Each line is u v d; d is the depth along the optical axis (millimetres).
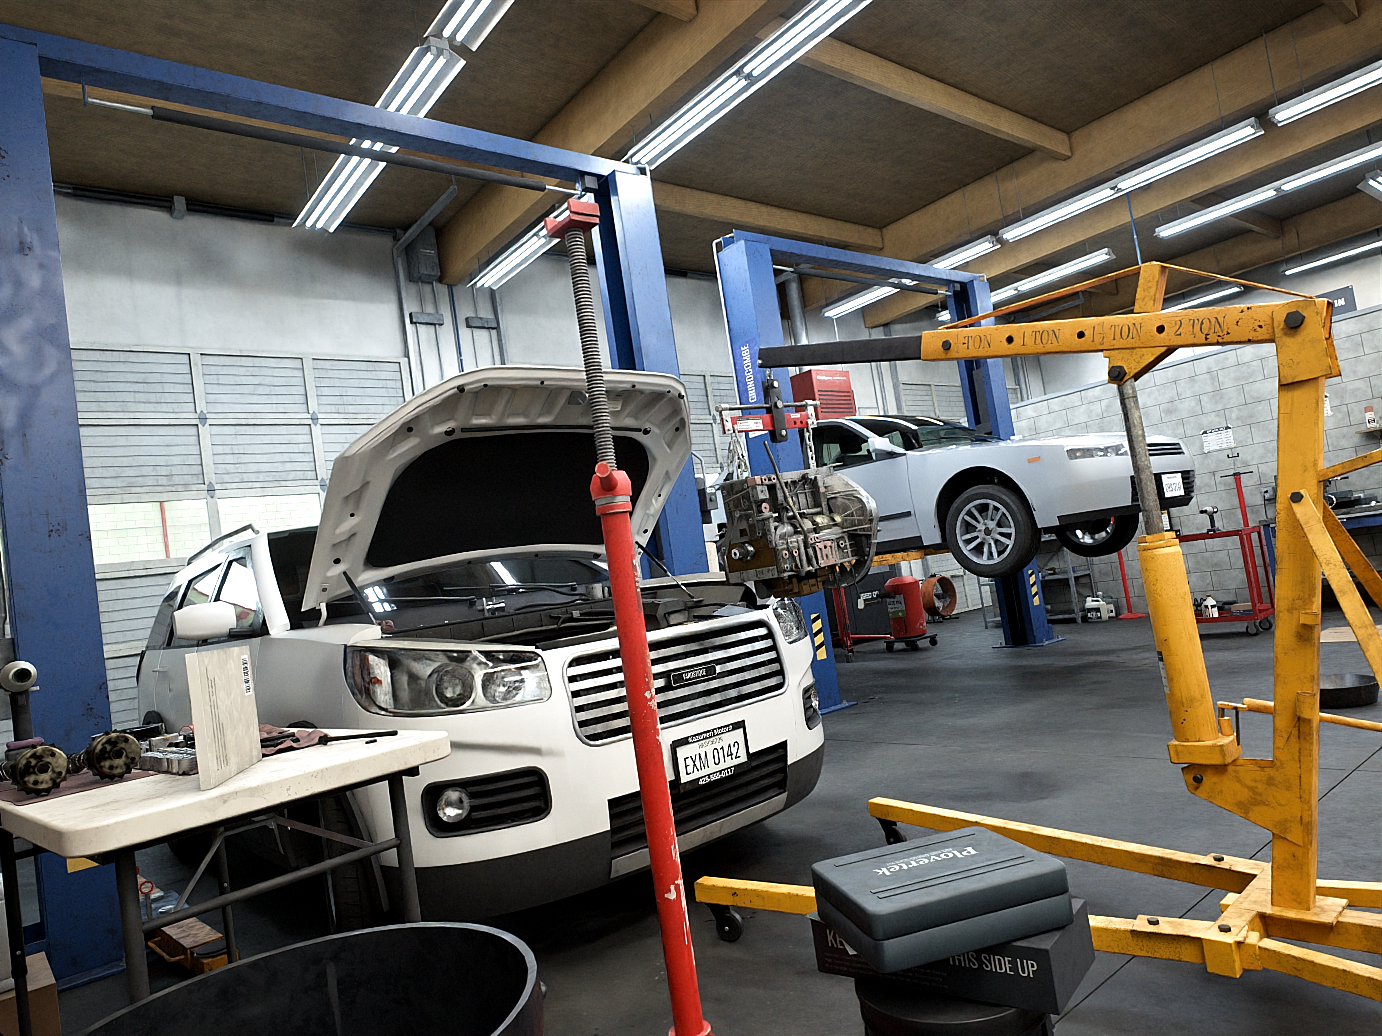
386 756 1547
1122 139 8572
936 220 10218
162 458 7270
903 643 10578
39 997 2244
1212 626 8051
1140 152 8455
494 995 1129
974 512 6398
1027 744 4641
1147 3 6888
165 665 4854
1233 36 7570
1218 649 6740
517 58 6393
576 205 1521
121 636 6923
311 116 4363
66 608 3379
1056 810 3489
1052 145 8725
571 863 2586
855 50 6876
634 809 2752
